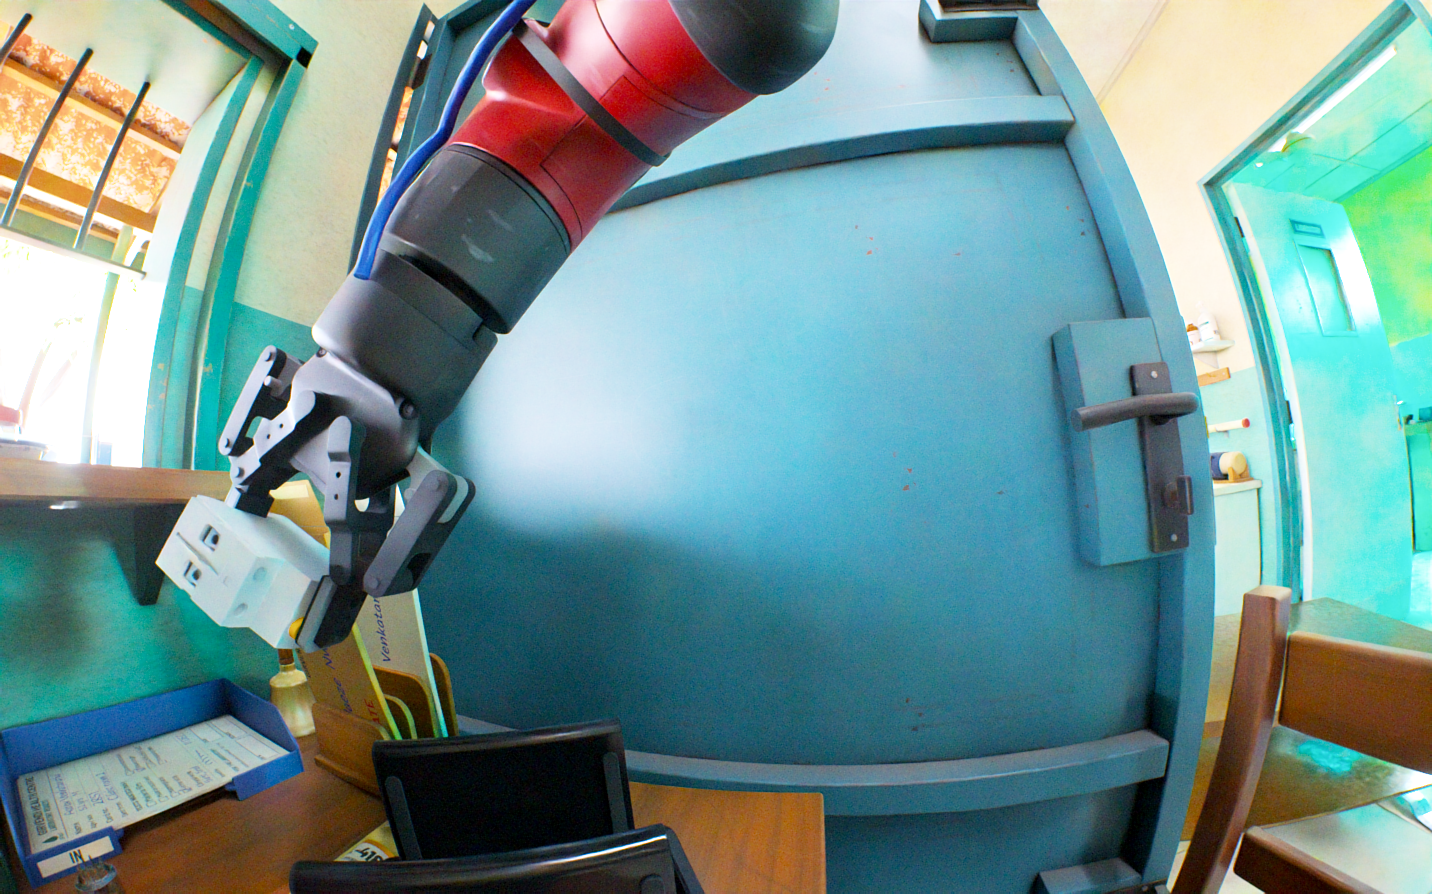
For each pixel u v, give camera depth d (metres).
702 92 0.132
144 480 0.194
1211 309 1.183
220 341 0.338
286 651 0.340
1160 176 1.273
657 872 0.112
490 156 0.153
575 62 0.134
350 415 0.160
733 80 0.122
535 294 0.197
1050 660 0.327
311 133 0.455
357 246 0.564
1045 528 0.341
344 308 0.141
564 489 0.486
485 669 0.504
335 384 0.162
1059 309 0.348
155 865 0.111
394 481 0.171
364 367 0.143
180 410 0.318
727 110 0.149
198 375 0.318
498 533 0.509
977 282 0.374
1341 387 0.817
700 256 0.460
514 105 0.154
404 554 0.150
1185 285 1.304
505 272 0.169
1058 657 0.324
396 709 0.283
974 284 0.375
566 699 0.467
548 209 0.172
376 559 0.149
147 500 0.196
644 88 0.133
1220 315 1.140
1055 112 0.322
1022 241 0.362
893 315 0.397
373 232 0.139
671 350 0.461
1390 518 0.691
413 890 0.087
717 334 0.448
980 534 0.359
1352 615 0.473
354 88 0.513
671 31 0.109
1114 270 0.328
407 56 0.612
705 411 0.445
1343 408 0.811
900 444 0.388
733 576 0.423
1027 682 0.331
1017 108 0.335
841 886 0.356
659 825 0.122
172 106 0.323
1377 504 0.724
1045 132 0.341
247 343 0.400
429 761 0.165
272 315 0.432
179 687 0.272
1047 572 0.337
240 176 0.349
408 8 0.588
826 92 0.432
